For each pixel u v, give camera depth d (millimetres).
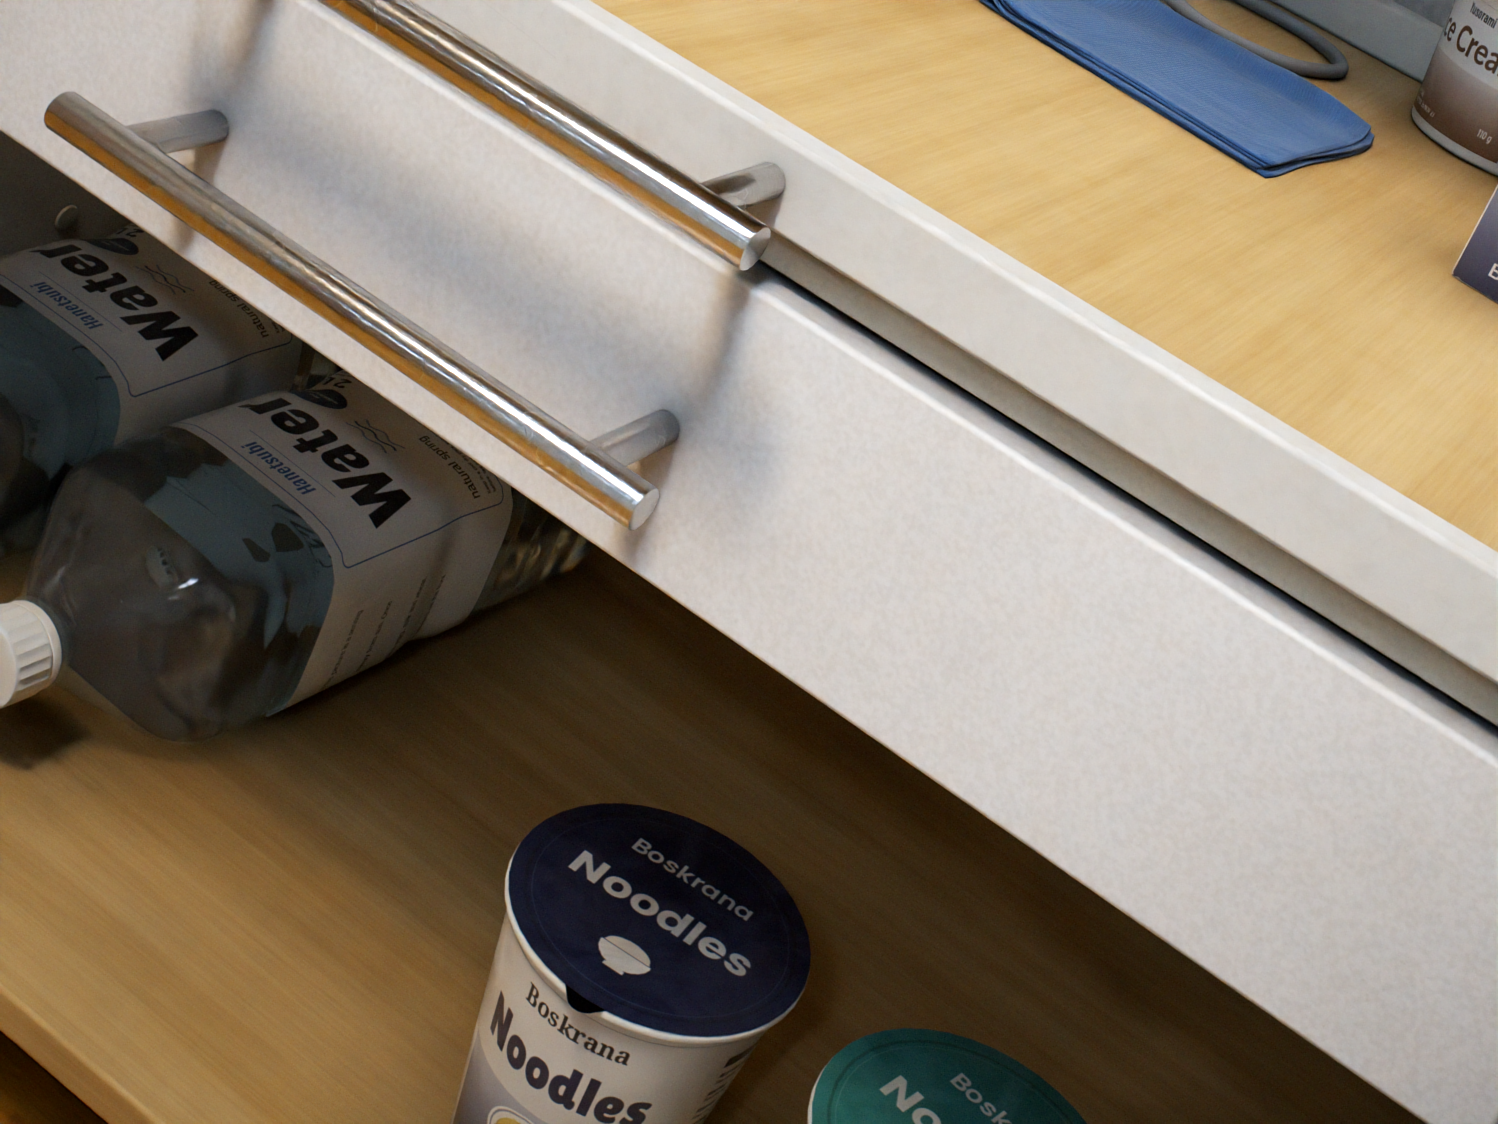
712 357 606
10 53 691
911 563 590
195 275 1016
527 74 618
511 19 618
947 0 765
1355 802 550
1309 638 551
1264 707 556
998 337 572
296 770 897
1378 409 599
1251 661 556
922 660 592
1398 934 550
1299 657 551
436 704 965
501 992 731
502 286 630
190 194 614
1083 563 570
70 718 873
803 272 601
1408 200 774
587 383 623
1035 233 611
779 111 615
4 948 767
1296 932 560
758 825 980
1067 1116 740
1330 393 595
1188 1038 970
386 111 638
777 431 601
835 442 594
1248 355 595
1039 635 578
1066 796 580
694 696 1042
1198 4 892
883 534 592
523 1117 729
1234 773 561
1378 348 638
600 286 617
